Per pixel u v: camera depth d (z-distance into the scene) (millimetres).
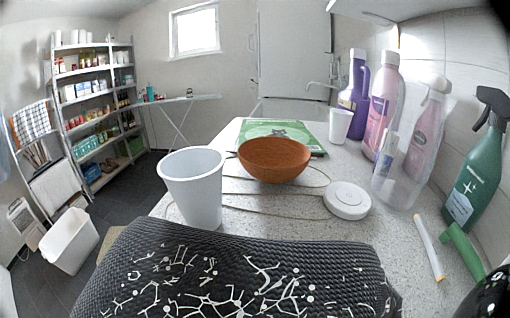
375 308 69
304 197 242
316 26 876
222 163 154
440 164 215
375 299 76
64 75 868
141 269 89
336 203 204
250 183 278
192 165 196
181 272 95
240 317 65
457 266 61
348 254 117
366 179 270
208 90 1940
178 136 2348
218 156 180
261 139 318
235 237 133
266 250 120
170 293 79
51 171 862
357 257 113
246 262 109
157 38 1660
